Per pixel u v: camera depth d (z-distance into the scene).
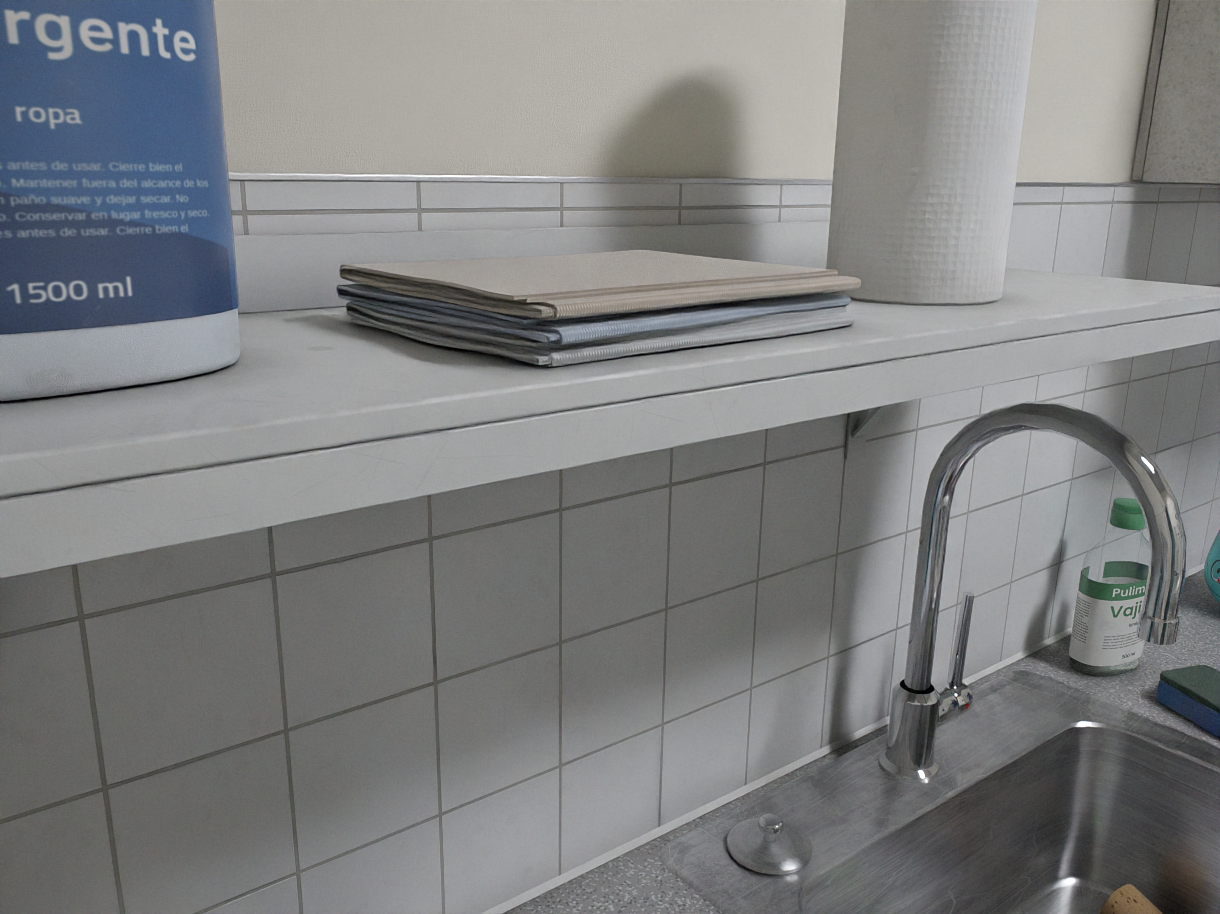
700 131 0.706
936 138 0.580
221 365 0.375
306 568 0.590
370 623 0.625
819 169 0.788
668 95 0.682
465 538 0.654
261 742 0.598
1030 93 0.935
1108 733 1.012
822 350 0.457
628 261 0.551
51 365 0.327
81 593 0.517
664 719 0.811
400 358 0.412
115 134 0.325
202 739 0.575
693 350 0.441
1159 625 0.719
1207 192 1.180
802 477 0.847
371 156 0.566
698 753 0.846
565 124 0.638
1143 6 1.020
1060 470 1.116
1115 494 1.213
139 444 0.287
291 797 0.619
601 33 0.639
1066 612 1.204
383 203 0.568
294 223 0.540
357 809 0.650
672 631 0.793
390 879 0.679
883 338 0.484
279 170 0.537
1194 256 1.197
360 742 0.640
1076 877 1.044
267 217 0.531
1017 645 1.148
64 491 0.278
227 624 0.568
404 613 0.638
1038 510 1.107
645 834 0.828
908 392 0.504
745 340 0.462
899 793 0.894
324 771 0.629
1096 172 1.037
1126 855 1.015
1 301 0.314
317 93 0.540
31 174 0.311
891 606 0.973
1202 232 1.196
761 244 0.749
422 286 0.456
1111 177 1.057
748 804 0.872
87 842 0.548
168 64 0.335
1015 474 1.059
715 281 0.458
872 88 0.592
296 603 0.591
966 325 0.528
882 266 0.609
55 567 0.280
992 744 0.973
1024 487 1.077
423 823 0.685
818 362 0.457
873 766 0.934
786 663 0.892
